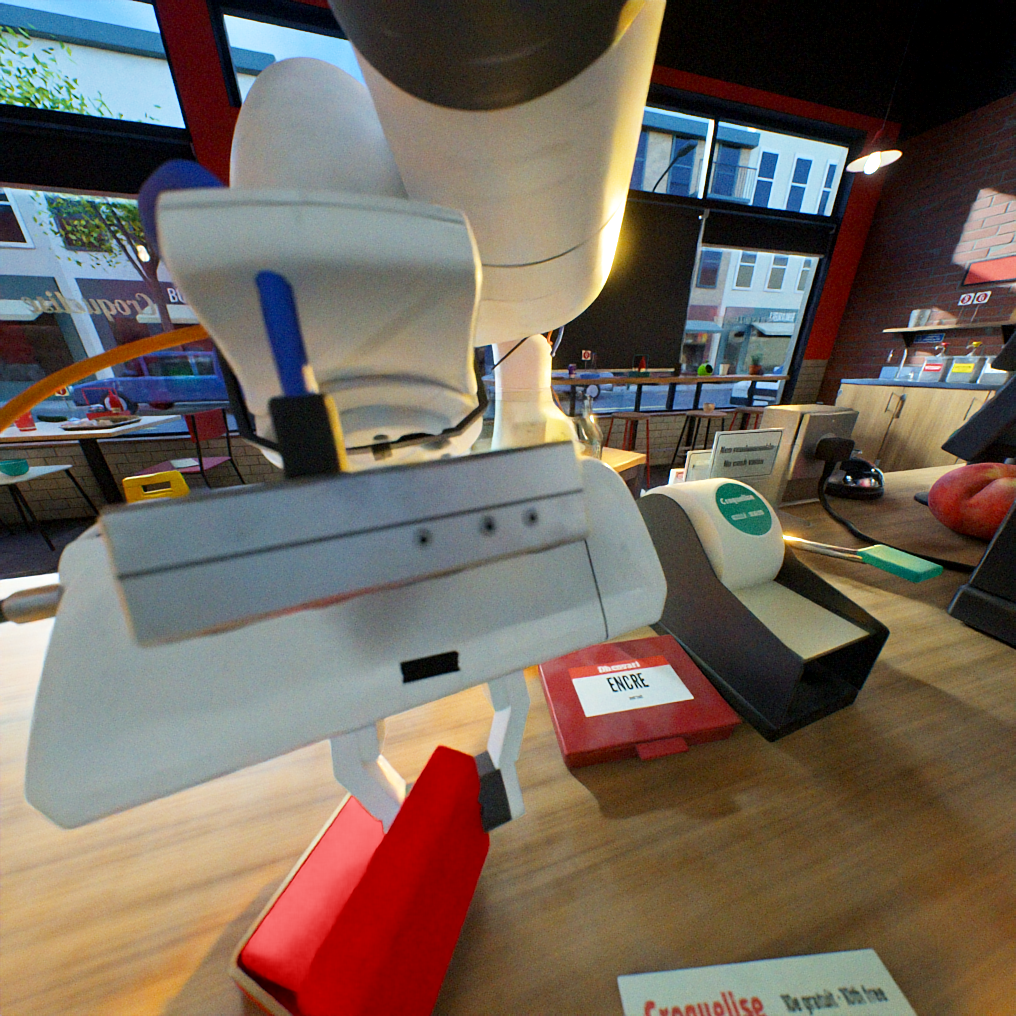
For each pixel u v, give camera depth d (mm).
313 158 129
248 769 168
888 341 3523
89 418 2306
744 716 188
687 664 207
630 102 107
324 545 67
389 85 98
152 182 75
